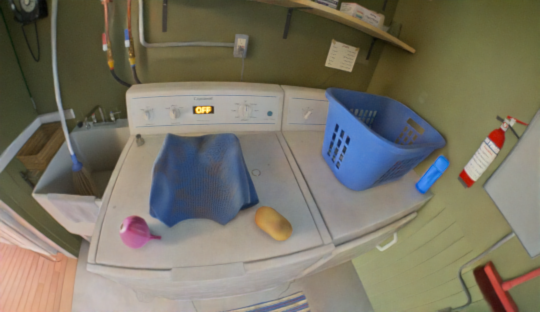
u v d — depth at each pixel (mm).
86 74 558
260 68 845
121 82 642
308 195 561
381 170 498
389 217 533
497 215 316
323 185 605
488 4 223
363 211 539
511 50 209
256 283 576
